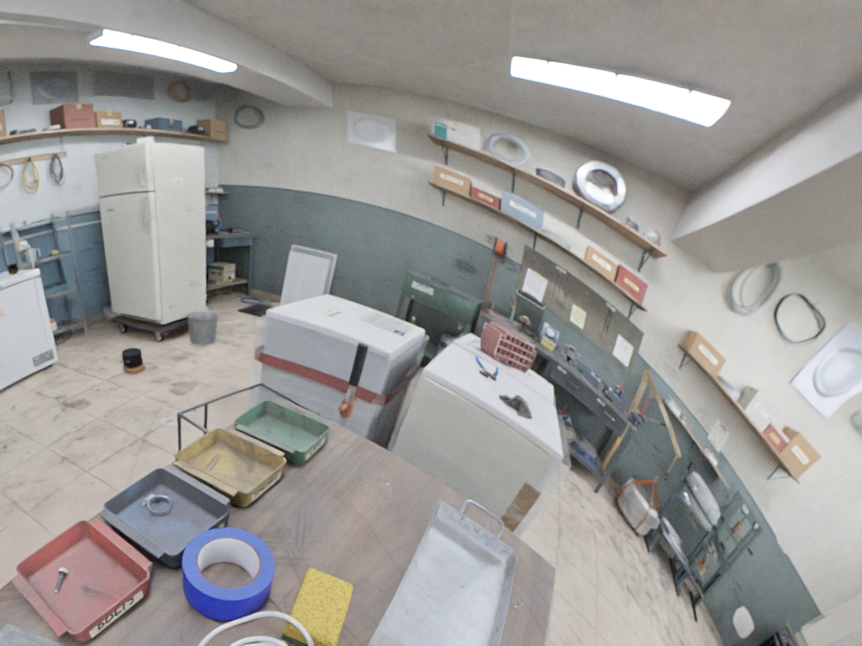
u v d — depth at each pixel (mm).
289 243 2997
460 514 541
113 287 2669
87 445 2107
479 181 937
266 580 457
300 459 624
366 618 482
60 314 3027
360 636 470
